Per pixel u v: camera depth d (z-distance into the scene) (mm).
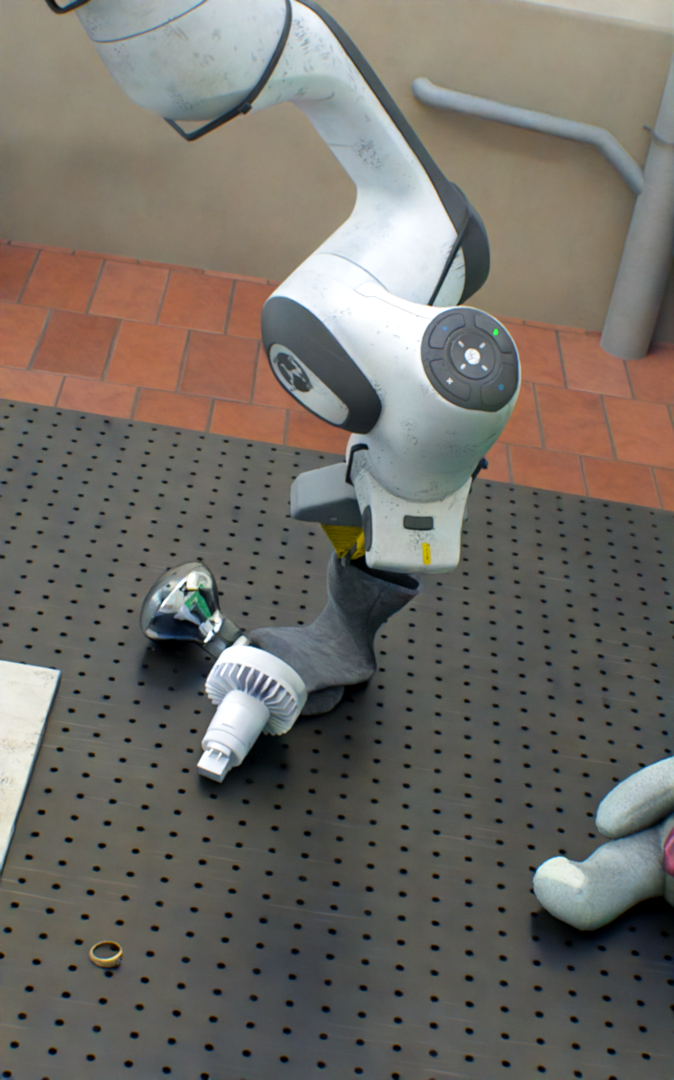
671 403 3763
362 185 1215
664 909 1342
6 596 1554
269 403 3482
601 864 1314
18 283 3764
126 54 1040
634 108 3730
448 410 1126
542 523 1802
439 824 1387
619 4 3618
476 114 3684
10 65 3730
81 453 1779
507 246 3911
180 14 1018
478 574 1703
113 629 1538
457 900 1318
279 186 3857
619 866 1314
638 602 1705
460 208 1203
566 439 3548
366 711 1495
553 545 1769
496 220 3880
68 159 3840
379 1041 1189
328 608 1592
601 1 3616
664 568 1765
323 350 1158
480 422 1136
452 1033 1204
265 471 1805
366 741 1461
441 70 3704
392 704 1509
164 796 1366
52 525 1661
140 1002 1185
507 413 1149
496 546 1751
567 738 1506
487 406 1131
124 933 1237
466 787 1431
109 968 1207
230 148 3814
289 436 3382
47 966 1199
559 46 3666
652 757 1501
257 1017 1190
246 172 3842
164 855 1310
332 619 1581
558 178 3822
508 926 1302
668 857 1294
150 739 1421
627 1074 1195
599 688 1575
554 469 3434
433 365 1121
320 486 1329
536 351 3875
